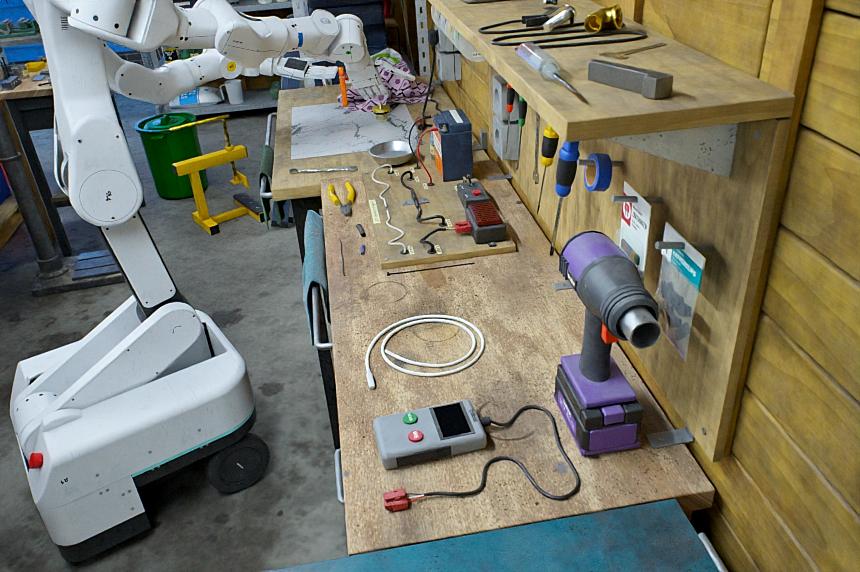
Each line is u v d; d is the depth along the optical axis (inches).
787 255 25.90
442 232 55.38
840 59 21.90
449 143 62.05
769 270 27.14
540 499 32.83
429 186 63.22
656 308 29.51
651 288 35.70
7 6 248.30
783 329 26.80
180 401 72.97
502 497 33.06
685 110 22.98
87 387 72.39
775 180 24.88
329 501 79.95
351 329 45.63
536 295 47.82
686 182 30.60
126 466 71.26
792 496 27.60
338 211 61.14
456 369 41.15
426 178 64.83
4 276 130.28
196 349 86.76
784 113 23.63
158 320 73.92
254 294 119.64
